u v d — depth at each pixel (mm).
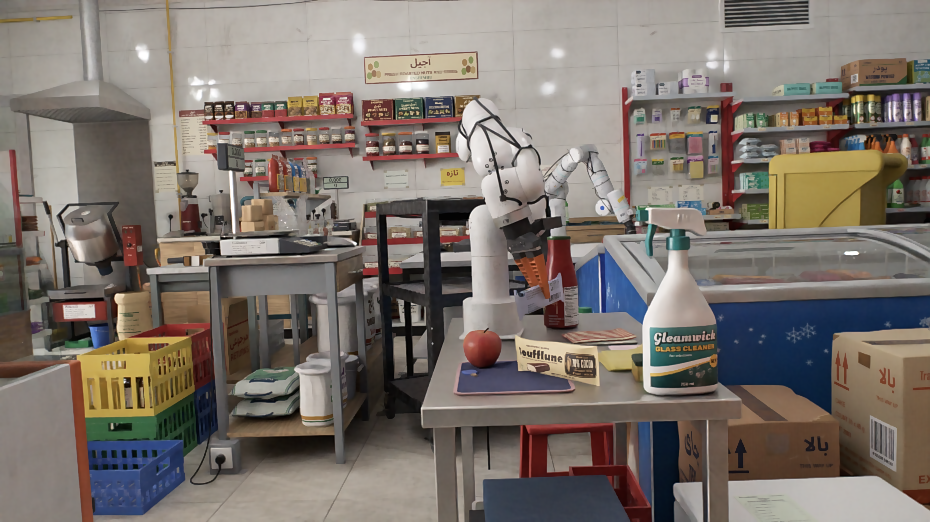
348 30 6320
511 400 1041
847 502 1304
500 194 1404
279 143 6411
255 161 6272
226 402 2966
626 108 6246
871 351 1508
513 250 1469
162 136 6446
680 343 1021
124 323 5681
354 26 6315
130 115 6183
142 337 3248
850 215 4665
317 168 6413
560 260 1634
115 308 5951
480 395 1076
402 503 2524
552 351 1146
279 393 3059
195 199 6274
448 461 1040
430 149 6364
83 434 1752
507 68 6291
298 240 2996
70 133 6477
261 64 6369
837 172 4680
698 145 6188
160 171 6466
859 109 5880
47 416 1613
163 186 6474
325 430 2947
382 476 2792
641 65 6246
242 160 3134
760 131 5895
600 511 1275
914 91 6076
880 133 6208
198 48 6381
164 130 6442
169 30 6343
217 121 6225
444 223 3512
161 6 6367
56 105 5595
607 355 1291
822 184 4746
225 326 3811
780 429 1520
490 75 6301
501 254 1536
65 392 1685
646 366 1042
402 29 6302
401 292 3209
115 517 2493
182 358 3127
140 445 2830
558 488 1388
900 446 1420
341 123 6378
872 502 1299
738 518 1258
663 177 6304
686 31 6211
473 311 1529
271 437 3341
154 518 2473
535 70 6283
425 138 6359
